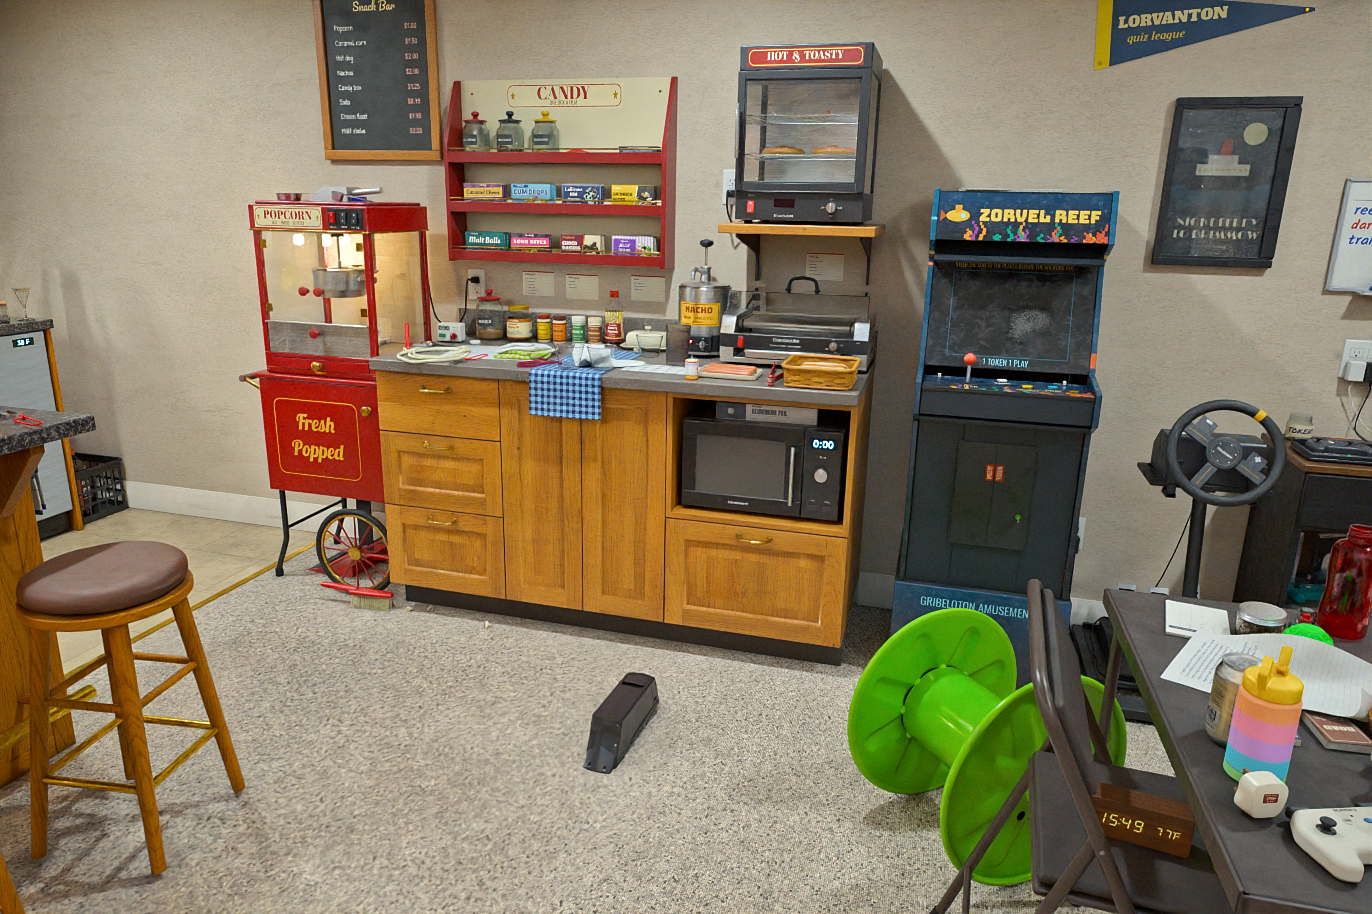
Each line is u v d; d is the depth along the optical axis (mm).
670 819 2204
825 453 2728
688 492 2885
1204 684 1442
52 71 3815
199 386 4015
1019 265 2654
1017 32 2794
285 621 3182
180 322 3956
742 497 2838
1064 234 2503
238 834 2127
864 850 2110
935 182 2966
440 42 3314
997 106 2860
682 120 3142
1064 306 2613
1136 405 2965
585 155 3139
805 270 3153
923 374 2759
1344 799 1169
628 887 1985
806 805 2263
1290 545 2588
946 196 2588
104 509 4242
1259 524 2837
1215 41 2659
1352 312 2733
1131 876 1392
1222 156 2717
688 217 3221
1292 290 2762
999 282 2665
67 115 3850
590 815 2213
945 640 2208
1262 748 1171
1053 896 1361
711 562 2878
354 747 2468
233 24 3528
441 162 3430
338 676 2827
